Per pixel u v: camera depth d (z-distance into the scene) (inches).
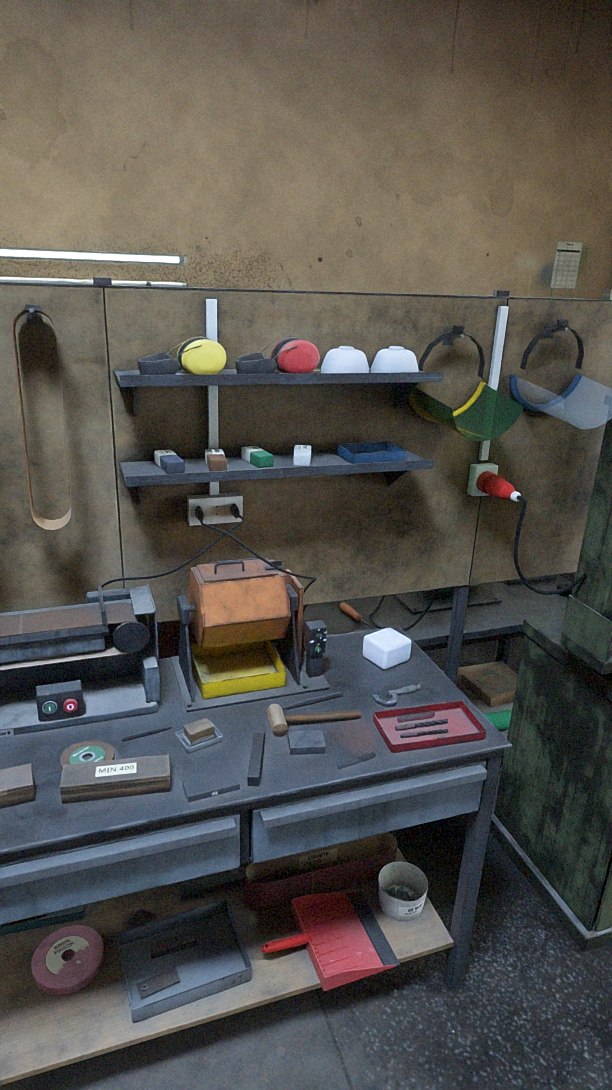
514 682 115.04
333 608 95.65
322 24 147.78
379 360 66.55
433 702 69.29
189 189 151.00
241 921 74.94
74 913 73.83
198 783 56.34
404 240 170.46
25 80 134.81
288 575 72.74
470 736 63.27
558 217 181.48
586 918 80.60
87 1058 62.06
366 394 71.92
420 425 75.30
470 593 100.70
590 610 70.86
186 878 57.18
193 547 71.86
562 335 76.98
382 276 171.95
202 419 67.29
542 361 77.36
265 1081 66.68
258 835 58.04
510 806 93.53
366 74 154.11
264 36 145.13
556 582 106.65
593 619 70.56
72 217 145.76
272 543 74.68
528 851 90.47
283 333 66.81
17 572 66.86
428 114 161.50
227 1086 66.16
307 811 57.47
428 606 89.36
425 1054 69.53
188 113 145.73
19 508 64.74
